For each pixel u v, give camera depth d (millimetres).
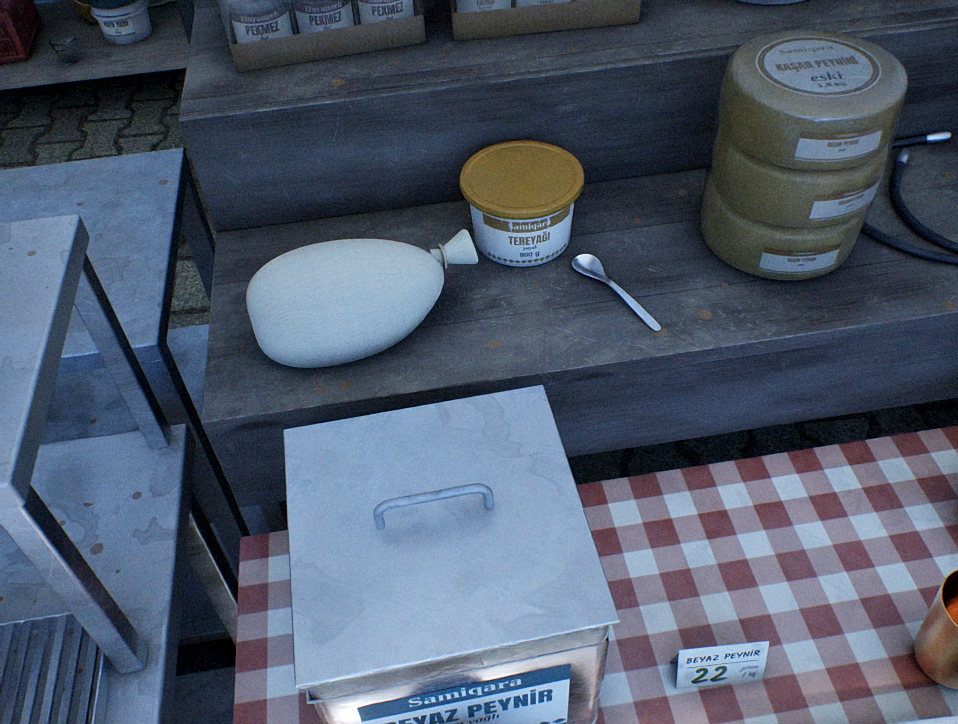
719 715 833
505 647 647
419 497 695
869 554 942
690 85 1040
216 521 1320
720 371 951
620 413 977
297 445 777
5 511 645
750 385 977
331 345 888
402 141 1035
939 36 1044
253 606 934
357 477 750
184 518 990
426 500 696
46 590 914
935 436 1044
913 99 1103
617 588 929
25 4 3009
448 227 1074
